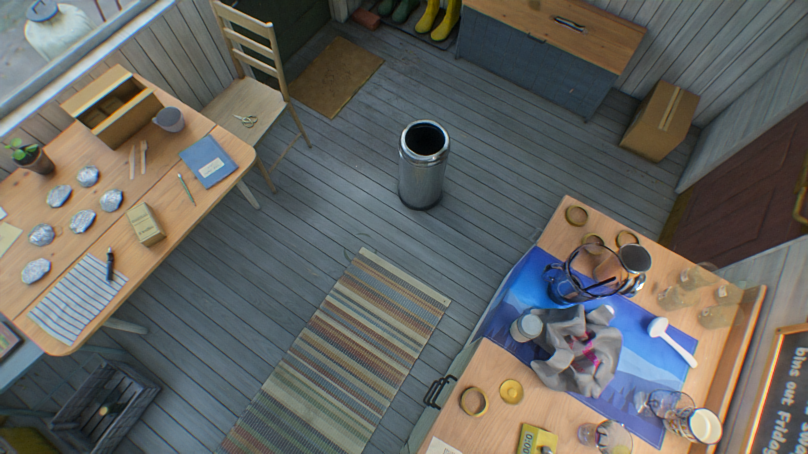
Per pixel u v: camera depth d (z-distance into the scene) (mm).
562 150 2493
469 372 1125
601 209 2335
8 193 1519
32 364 1574
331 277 2182
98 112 1601
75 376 1970
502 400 1097
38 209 1494
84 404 1874
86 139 1616
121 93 1672
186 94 2099
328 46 2817
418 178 2004
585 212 1317
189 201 1510
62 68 1613
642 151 2438
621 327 1172
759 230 1418
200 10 1916
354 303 2110
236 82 2117
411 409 1917
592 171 2434
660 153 2379
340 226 2287
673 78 2411
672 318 1185
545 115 2597
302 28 2719
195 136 1623
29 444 1744
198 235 2263
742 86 2229
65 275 1395
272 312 2095
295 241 2251
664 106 2310
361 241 2252
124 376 1961
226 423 1891
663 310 1195
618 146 2506
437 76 2721
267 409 1911
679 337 1163
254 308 2103
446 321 2080
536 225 2294
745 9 1952
